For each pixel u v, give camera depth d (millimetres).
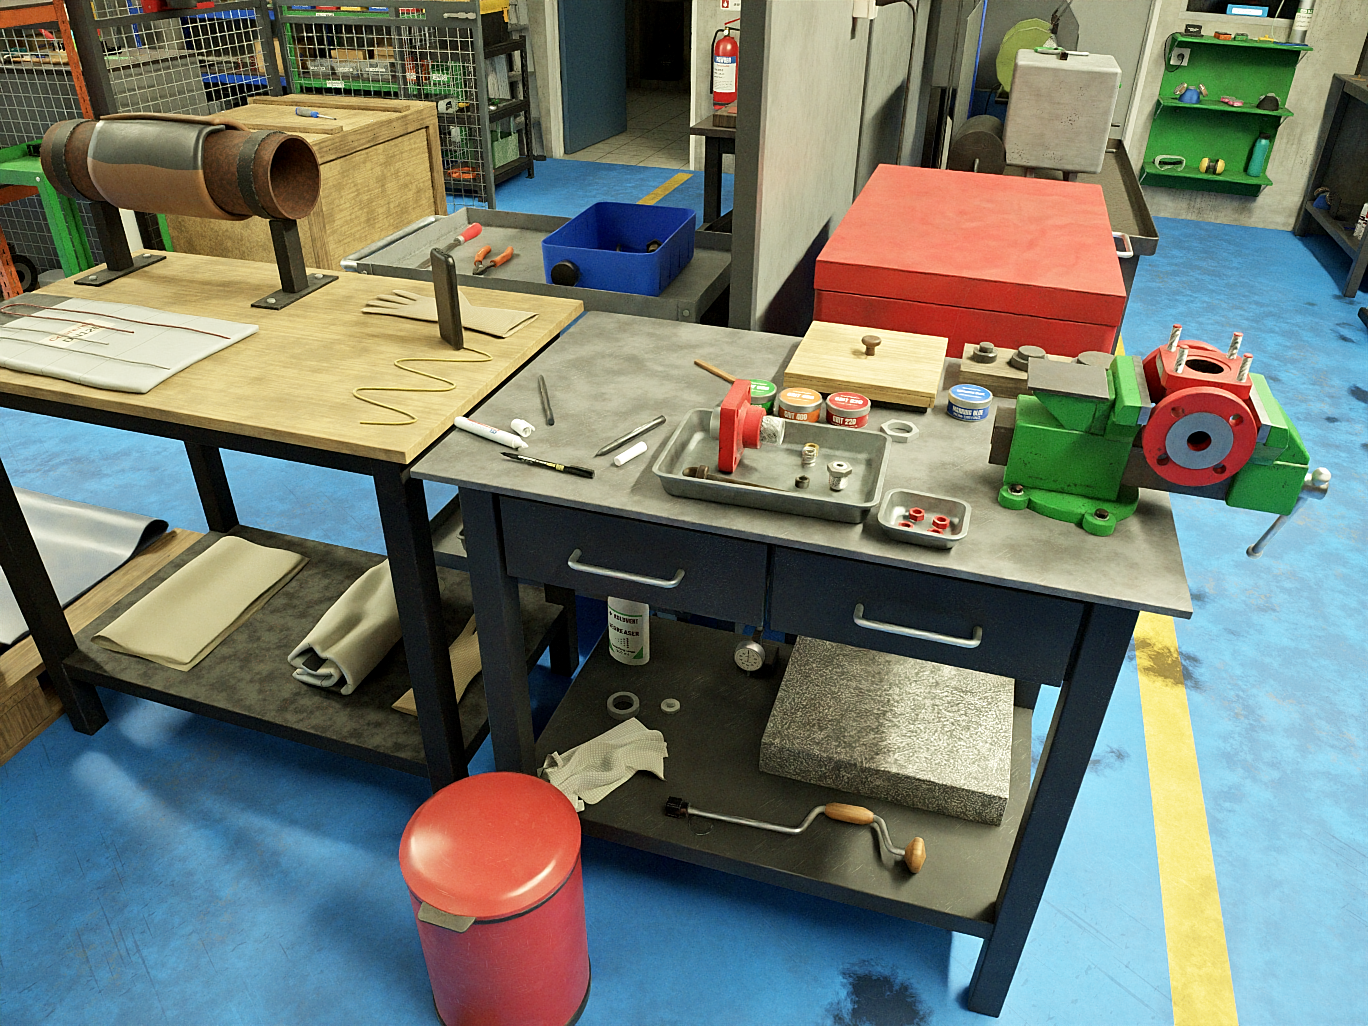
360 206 3606
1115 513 1132
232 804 1828
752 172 1535
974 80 3898
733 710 1761
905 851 1460
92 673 1845
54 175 1701
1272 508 1093
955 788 1527
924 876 1462
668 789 1601
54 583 2157
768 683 1824
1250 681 2173
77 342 1519
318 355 1517
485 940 1269
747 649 1750
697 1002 1515
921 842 1453
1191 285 4534
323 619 1856
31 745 1939
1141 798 1879
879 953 1592
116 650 1892
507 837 1305
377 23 4060
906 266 1609
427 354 1525
